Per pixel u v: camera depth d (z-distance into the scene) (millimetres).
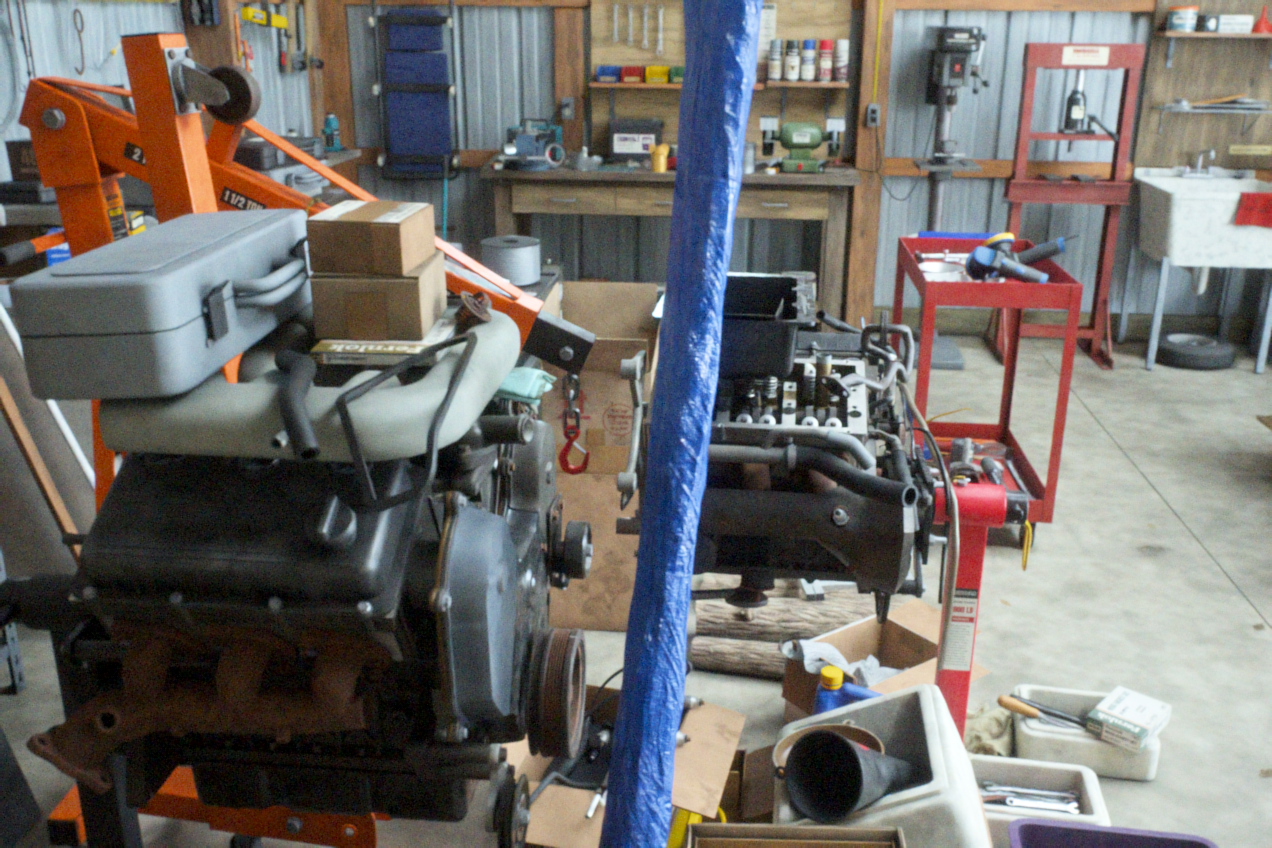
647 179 5561
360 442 1196
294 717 1298
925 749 2195
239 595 1255
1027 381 5507
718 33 1340
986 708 2818
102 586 1267
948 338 6055
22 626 3232
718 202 1344
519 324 2220
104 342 1175
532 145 5458
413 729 1392
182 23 4586
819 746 1890
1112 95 5859
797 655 2677
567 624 3241
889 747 2204
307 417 1147
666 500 1372
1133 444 4700
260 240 1409
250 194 2176
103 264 1230
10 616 1545
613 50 5955
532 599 1508
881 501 1768
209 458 1326
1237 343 6160
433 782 1488
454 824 2458
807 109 5962
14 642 2890
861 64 5784
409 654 1330
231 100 1814
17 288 1163
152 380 1186
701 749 1848
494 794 1363
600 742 1938
